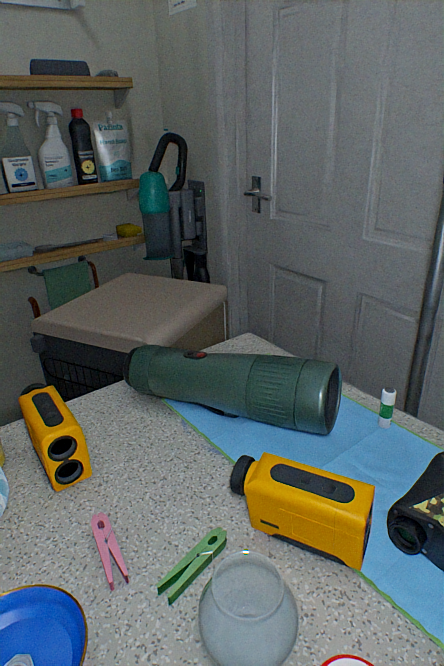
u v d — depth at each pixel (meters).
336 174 1.111
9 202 1.234
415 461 0.464
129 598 0.342
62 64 1.230
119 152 1.420
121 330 1.006
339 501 0.330
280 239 1.342
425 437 0.498
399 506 0.365
